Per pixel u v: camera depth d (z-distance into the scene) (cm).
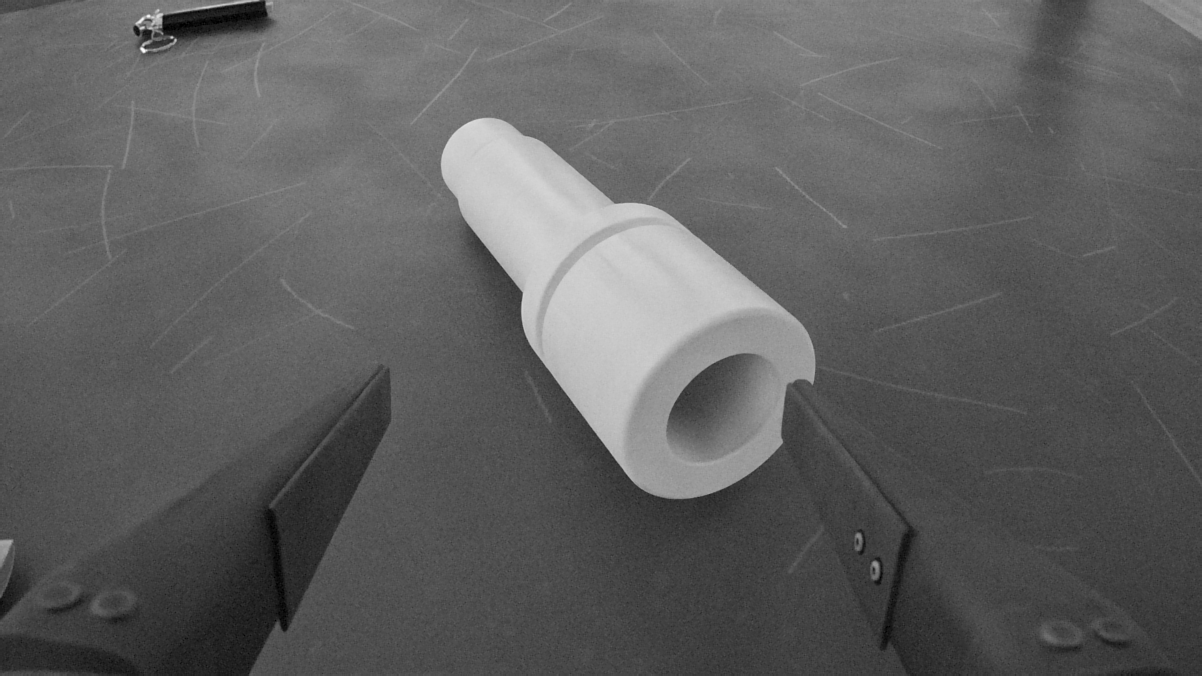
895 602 10.4
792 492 25.6
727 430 24.7
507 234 29.4
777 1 58.5
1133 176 41.5
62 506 24.4
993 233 36.6
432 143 41.6
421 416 27.8
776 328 22.3
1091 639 7.5
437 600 22.7
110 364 29.4
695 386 26.2
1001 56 53.0
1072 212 38.3
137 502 24.7
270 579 10.0
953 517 10.3
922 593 9.6
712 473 24.2
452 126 42.9
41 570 22.6
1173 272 34.9
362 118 43.7
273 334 30.8
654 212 26.2
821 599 22.8
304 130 42.8
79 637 6.7
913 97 47.0
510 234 29.2
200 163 40.4
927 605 9.4
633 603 22.7
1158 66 54.8
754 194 38.3
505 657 21.5
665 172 39.6
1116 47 56.9
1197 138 46.0
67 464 25.7
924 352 30.5
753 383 24.6
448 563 23.6
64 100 47.2
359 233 35.7
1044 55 53.9
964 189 39.4
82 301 32.2
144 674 6.8
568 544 24.2
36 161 41.3
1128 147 44.1
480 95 45.7
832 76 48.7
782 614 22.5
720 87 46.9
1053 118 46.2
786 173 39.8
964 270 34.4
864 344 30.8
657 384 21.4
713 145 41.7
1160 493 25.4
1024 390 29.0
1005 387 29.1
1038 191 39.6
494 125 34.8
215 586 8.4
